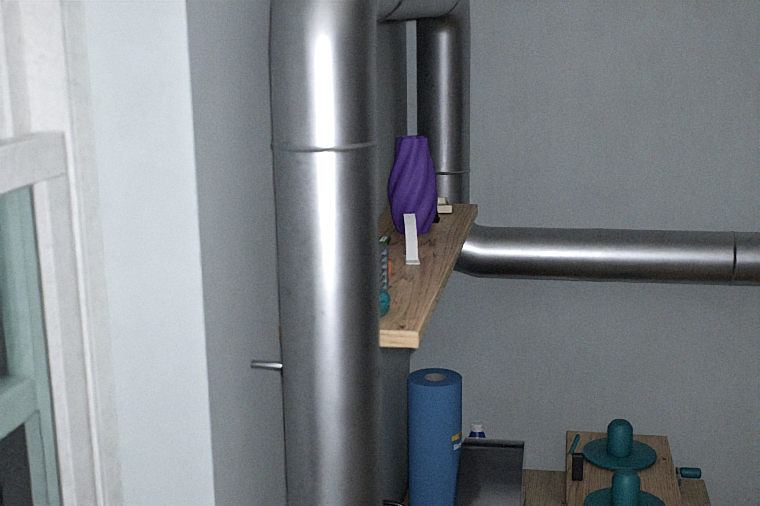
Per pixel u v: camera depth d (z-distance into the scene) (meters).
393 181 1.601
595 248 1.904
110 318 0.933
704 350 2.058
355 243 0.976
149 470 0.963
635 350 2.083
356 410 1.013
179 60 0.865
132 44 0.869
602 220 2.033
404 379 2.107
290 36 0.933
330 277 0.975
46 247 0.840
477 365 2.149
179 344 0.927
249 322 1.052
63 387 0.868
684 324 2.053
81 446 0.901
